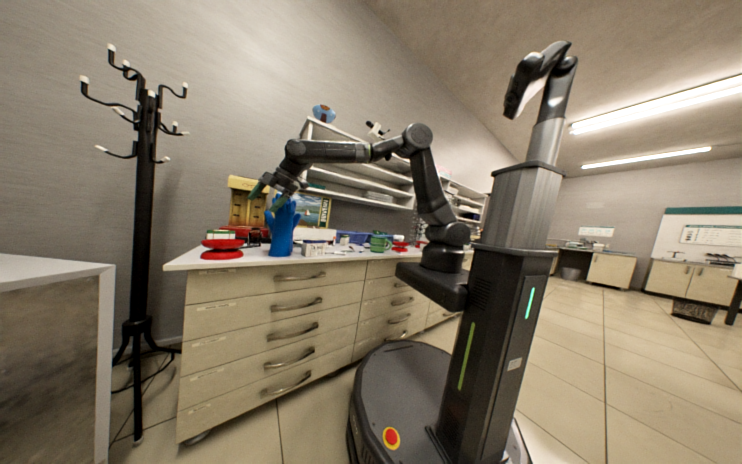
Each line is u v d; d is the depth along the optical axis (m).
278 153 1.013
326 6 1.035
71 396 0.312
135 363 0.598
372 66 1.267
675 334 1.553
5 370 0.248
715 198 2.656
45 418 0.288
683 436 0.692
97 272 0.319
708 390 0.941
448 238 0.547
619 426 0.708
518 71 0.346
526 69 0.334
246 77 0.880
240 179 0.793
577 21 1.160
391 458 0.415
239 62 0.856
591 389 0.878
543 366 1.009
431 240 0.630
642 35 1.204
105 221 0.703
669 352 1.265
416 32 1.311
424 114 1.653
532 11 1.130
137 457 0.500
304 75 1.026
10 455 0.263
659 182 3.040
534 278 0.361
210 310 0.478
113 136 0.682
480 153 2.402
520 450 0.453
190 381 0.478
